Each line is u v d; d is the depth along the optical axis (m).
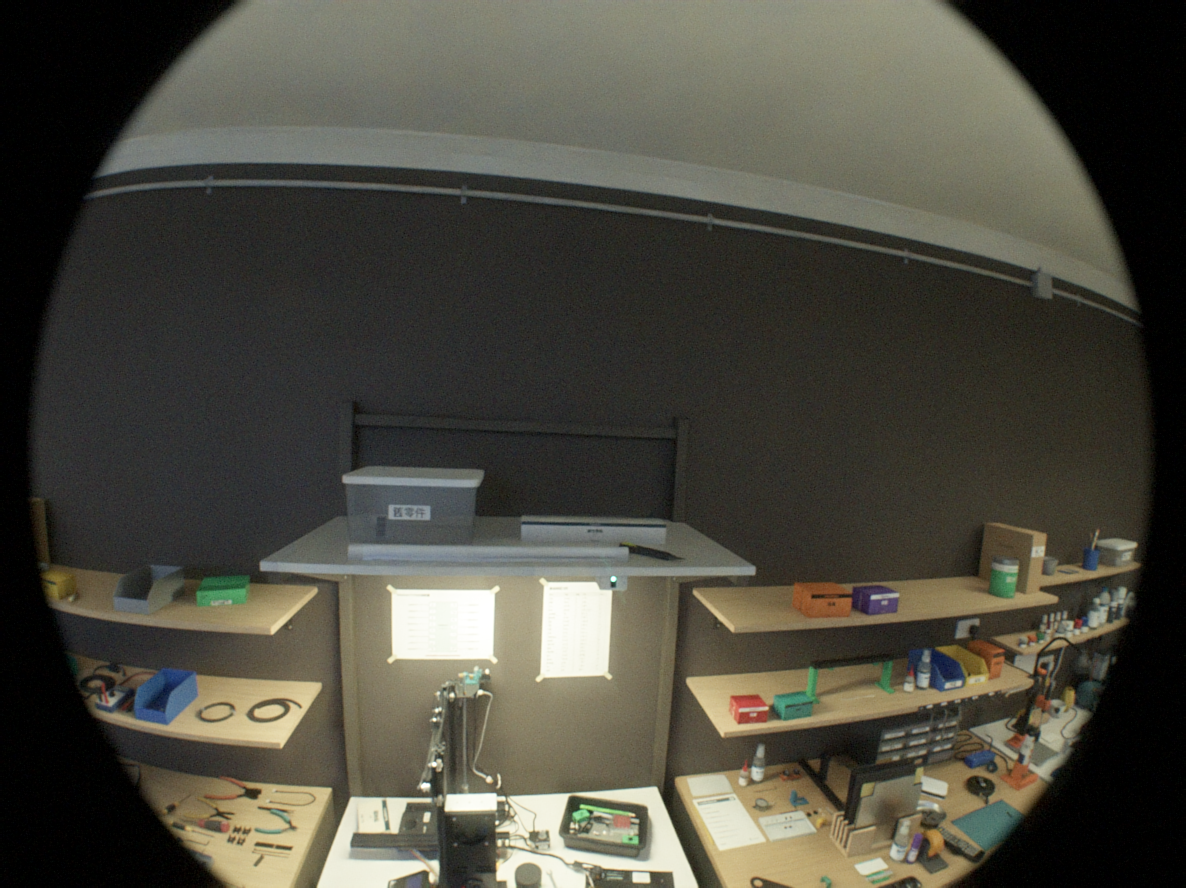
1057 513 1.813
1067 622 1.717
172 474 1.291
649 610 1.542
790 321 1.559
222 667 1.342
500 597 1.464
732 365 1.537
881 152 1.233
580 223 1.435
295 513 1.356
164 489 1.289
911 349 1.641
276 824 1.213
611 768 1.556
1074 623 1.734
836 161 1.312
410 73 1.030
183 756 1.330
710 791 1.510
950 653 1.640
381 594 1.408
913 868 1.129
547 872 1.174
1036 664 1.484
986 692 1.435
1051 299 1.747
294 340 1.328
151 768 1.286
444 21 0.869
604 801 1.392
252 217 1.285
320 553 0.972
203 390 1.293
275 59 0.938
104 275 1.217
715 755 1.614
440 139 1.299
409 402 1.389
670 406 1.513
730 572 1.037
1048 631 1.695
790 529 1.603
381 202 1.342
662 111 1.159
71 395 1.220
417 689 1.441
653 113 1.170
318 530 1.156
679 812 1.517
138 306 1.244
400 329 1.373
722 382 1.535
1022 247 1.650
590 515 1.457
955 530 1.719
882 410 1.634
